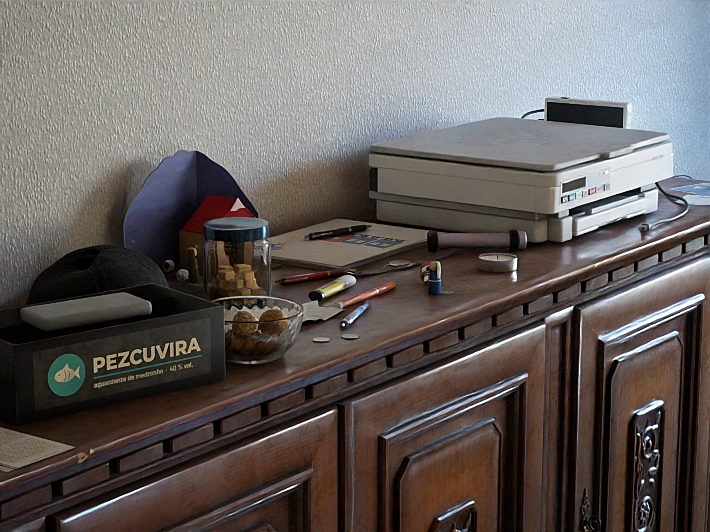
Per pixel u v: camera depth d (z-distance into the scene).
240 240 2.484
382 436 2.467
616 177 2.997
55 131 2.528
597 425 2.990
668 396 3.216
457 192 2.930
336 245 2.843
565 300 2.852
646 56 3.960
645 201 3.095
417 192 2.975
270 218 2.949
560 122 3.280
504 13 3.457
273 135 2.928
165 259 2.689
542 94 3.613
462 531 2.685
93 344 2.017
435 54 3.282
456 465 2.652
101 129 2.602
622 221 3.079
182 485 2.140
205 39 2.762
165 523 2.123
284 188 2.969
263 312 2.243
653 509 3.223
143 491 2.084
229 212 2.652
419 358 2.526
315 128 3.017
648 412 3.139
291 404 2.282
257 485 2.259
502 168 2.882
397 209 3.027
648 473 3.185
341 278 2.591
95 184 2.607
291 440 2.306
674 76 4.085
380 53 3.141
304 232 2.940
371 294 2.541
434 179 2.951
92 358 2.019
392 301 2.525
